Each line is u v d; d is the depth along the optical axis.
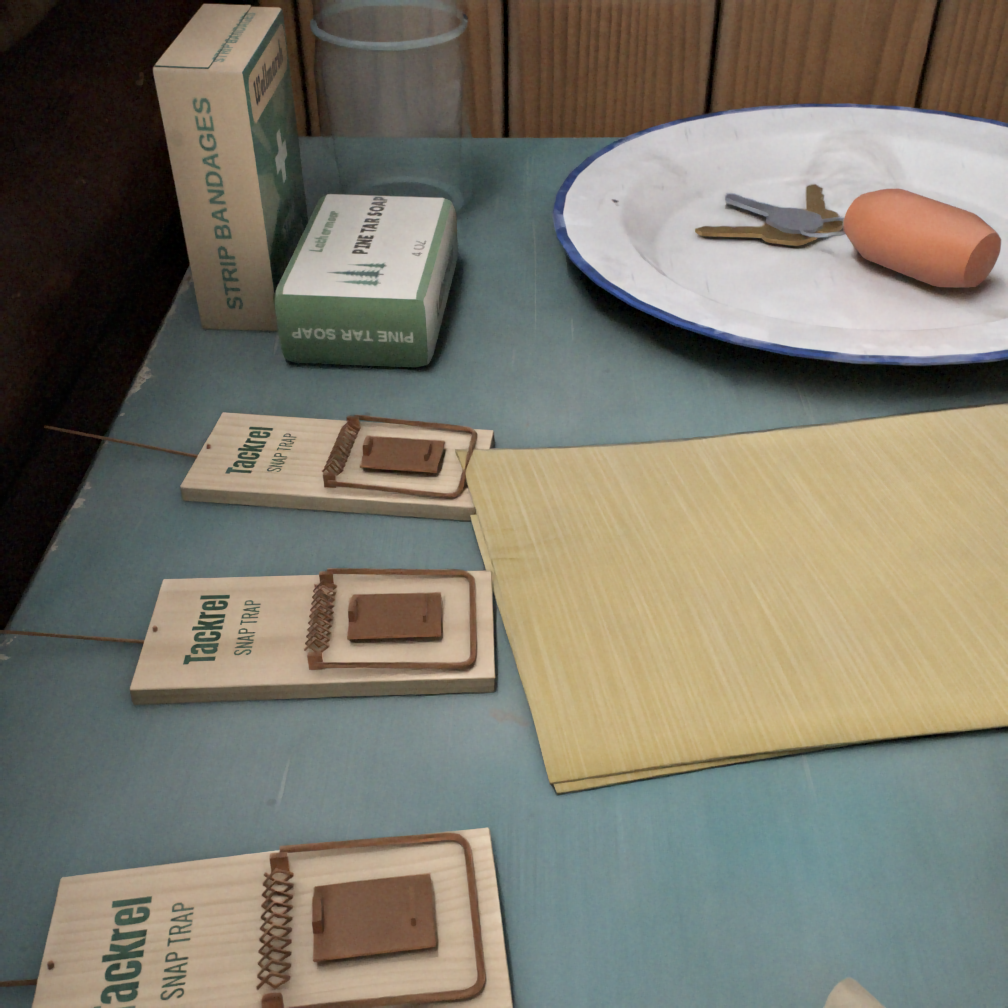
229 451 0.430
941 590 0.374
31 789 0.321
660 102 0.740
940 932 0.287
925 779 0.321
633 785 0.319
